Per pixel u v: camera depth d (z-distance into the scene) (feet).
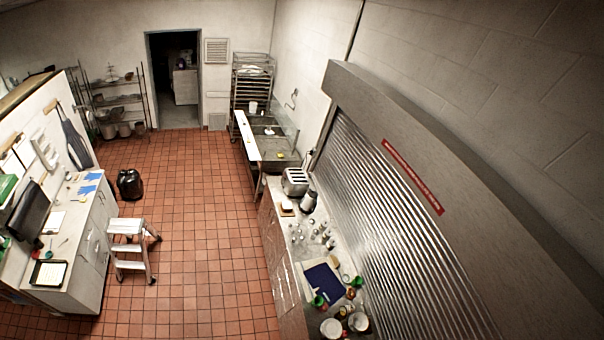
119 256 9.556
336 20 5.410
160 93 20.940
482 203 1.954
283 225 7.050
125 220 7.731
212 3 9.593
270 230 8.384
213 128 15.943
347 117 5.920
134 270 9.159
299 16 7.601
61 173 8.253
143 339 7.396
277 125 11.667
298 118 9.480
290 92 9.942
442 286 3.061
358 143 5.557
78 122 9.460
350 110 4.731
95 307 7.334
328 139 7.115
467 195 2.166
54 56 10.673
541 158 1.537
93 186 8.136
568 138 1.244
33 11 8.429
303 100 8.742
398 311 4.088
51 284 5.582
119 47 11.028
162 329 7.666
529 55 1.442
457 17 2.175
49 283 5.595
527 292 1.387
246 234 10.369
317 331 4.953
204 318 7.971
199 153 14.220
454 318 2.727
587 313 0.879
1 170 5.007
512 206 1.669
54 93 7.299
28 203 5.860
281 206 7.387
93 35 10.215
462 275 2.689
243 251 9.807
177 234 10.346
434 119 3.080
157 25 10.325
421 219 3.650
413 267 3.795
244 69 11.927
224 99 14.368
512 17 1.487
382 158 4.709
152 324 7.769
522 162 1.763
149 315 7.983
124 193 10.930
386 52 3.928
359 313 4.828
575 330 0.941
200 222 10.786
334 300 5.433
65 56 10.828
